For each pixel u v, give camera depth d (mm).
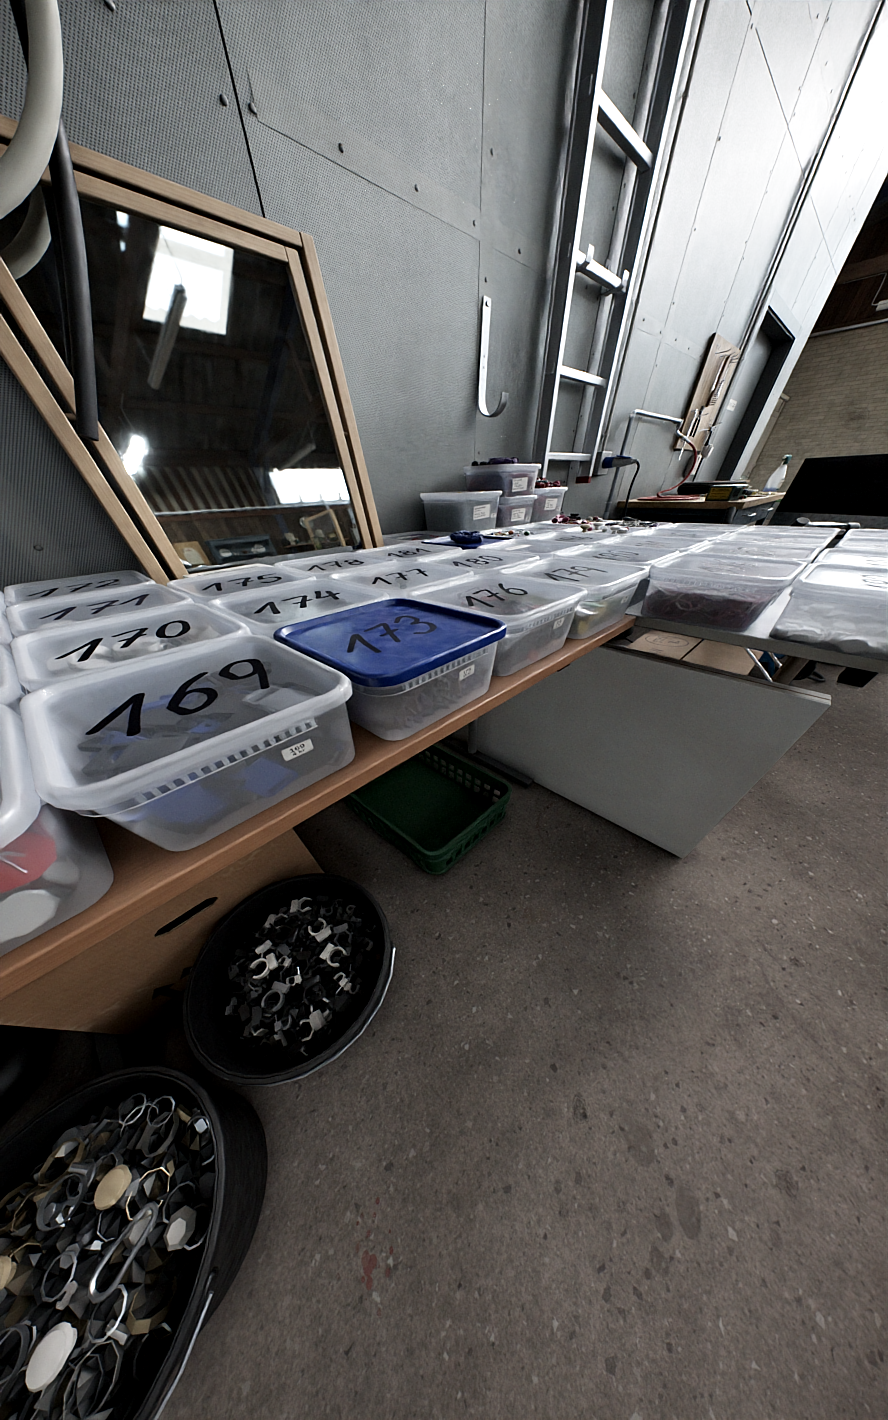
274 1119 554
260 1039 534
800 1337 403
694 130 1188
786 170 1621
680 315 1627
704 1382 385
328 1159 519
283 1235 467
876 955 718
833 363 6090
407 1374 392
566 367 1257
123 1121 449
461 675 384
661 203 1223
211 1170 417
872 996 662
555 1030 634
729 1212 473
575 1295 427
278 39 576
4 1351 326
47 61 409
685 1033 625
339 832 1010
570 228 1018
